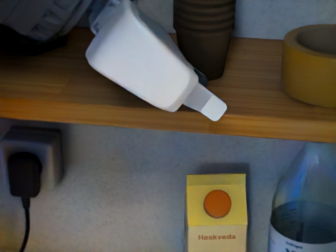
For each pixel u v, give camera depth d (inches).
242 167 38.07
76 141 38.62
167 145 38.05
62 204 40.49
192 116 27.69
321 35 30.31
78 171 39.42
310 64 27.63
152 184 39.21
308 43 30.24
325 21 34.15
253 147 37.48
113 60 22.33
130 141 38.22
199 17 28.59
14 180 36.91
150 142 38.10
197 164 38.33
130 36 22.19
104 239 41.18
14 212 41.11
